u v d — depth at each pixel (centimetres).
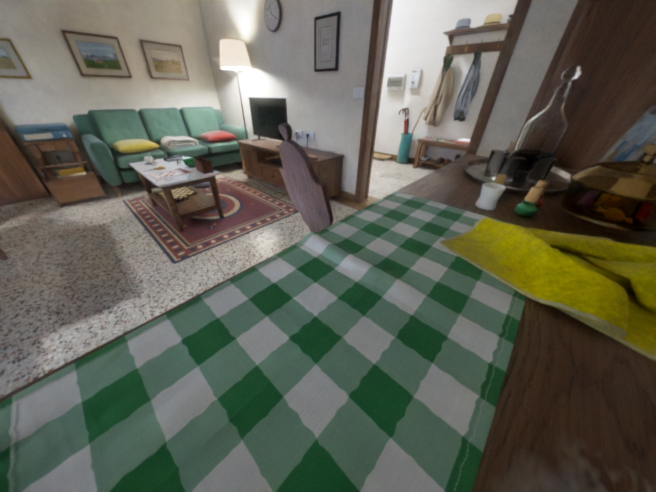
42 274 156.9
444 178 65.0
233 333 22.6
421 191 56.2
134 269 162.2
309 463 14.8
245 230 208.1
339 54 211.4
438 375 19.5
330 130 251.3
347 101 224.1
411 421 16.7
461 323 23.8
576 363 20.5
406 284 28.0
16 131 228.0
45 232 203.0
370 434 16.1
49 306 133.9
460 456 15.1
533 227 41.5
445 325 23.7
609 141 73.4
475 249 34.9
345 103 226.4
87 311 131.1
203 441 15.6
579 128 76.6
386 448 15.4
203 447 15.4
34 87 249.9
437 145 351.8
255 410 17.1
